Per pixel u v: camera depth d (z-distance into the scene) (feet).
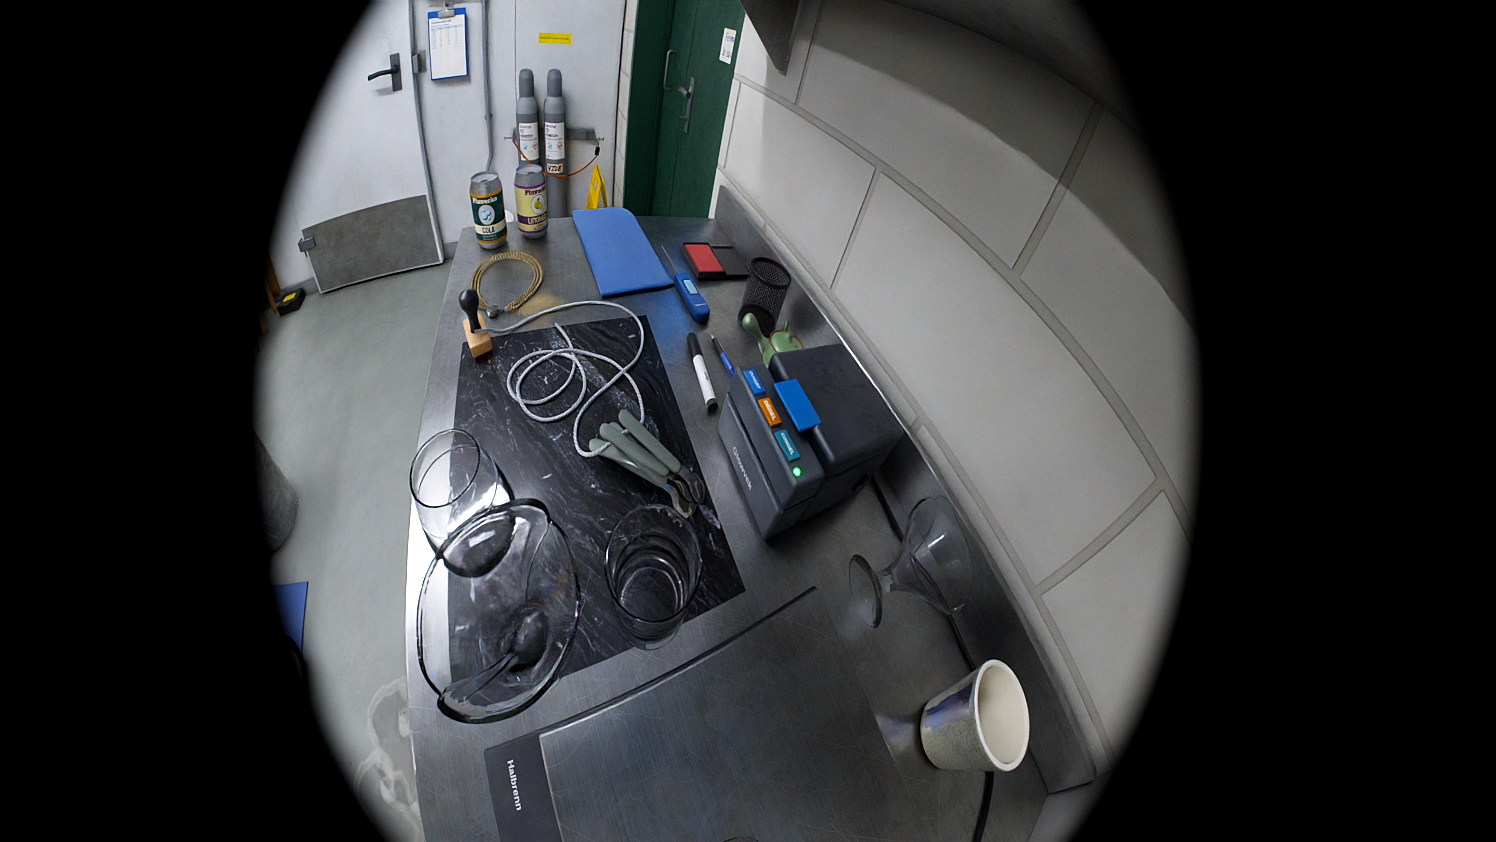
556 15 4.679
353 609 2.513
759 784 0.769
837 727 0.894
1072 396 0.913
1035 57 0.746
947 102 1.137
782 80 2.007
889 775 0.829
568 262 2.048
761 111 2.263
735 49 2.420
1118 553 0.768
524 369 1.475
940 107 1.170
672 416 1.557
